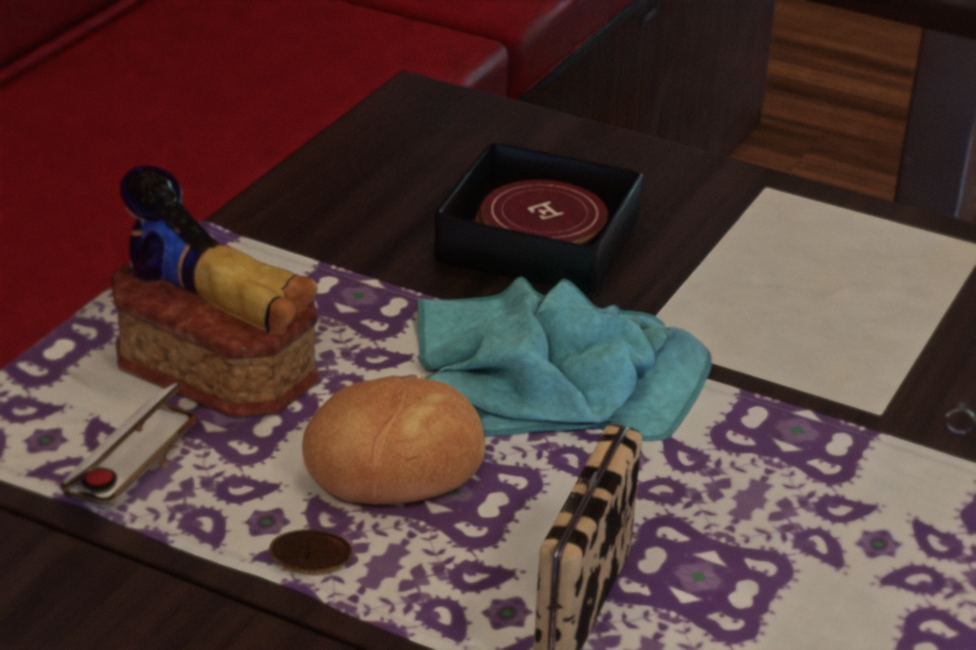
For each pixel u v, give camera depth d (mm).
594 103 3122
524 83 2658
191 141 2321
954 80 2247
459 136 1637
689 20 3415
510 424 1300
